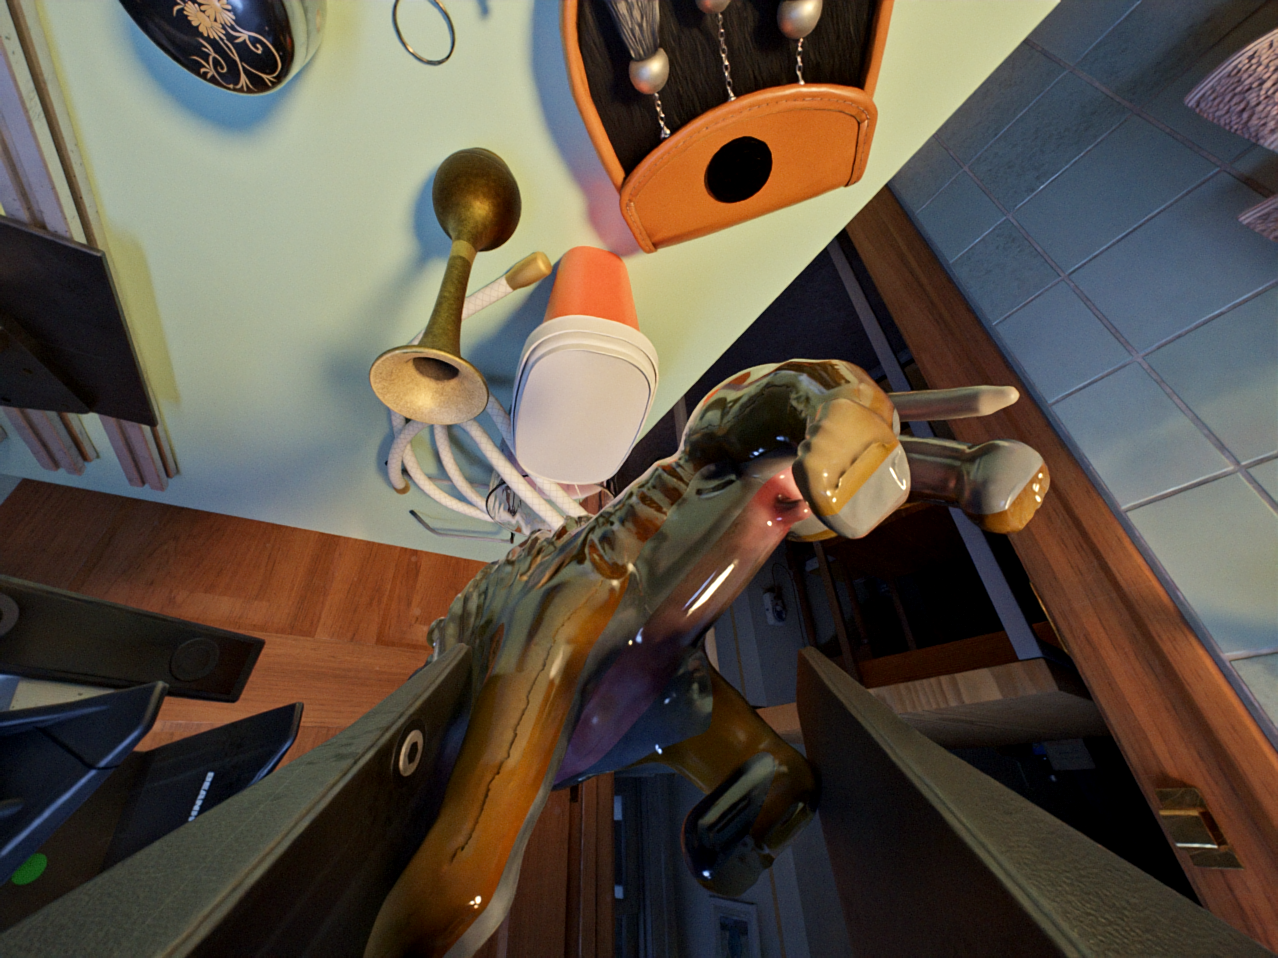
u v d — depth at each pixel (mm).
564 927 874
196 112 274
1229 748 293
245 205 317
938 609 2153
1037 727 866
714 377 1464
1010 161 528
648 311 399
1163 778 315
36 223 295
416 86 268
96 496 760
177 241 335
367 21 245
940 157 610
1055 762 1971
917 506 1237
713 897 1645
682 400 1229
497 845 62
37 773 124
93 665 184
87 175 298
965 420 489
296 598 860
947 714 633
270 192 311
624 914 1755
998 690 539
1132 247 411
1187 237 382
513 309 392
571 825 999
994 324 496
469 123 284
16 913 144
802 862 1457
